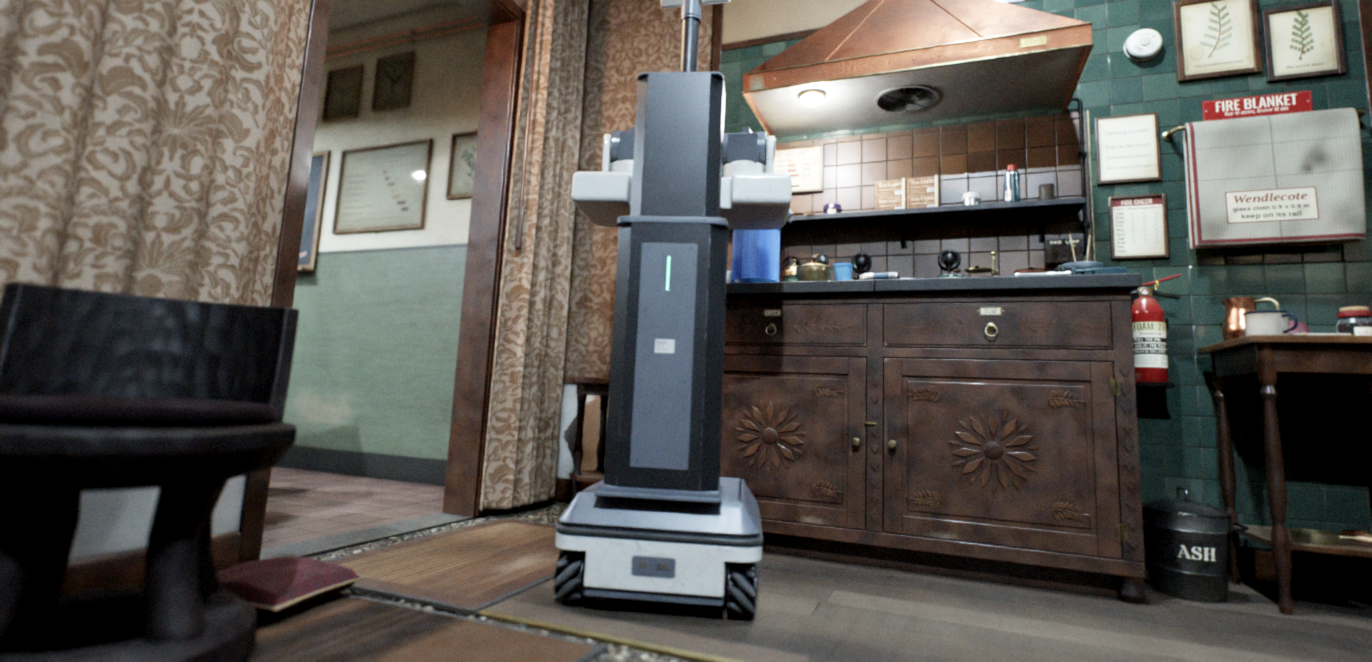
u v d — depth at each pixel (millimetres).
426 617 1385
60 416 911
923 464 1987
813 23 2915
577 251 3192
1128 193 2358
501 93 2791
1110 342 1852
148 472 947
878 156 2696
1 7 1226
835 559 2085
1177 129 2269
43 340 1188
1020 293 1956
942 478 1962
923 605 1650
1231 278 2208
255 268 1724
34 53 1297
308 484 3156
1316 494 2046
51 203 1288
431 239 3562
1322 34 2208
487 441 2522
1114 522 1786
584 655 1222
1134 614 1656
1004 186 2437
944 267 2525
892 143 2684
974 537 1906
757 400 2207
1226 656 1386
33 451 873
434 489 3175
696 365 1533
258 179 1697
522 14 2845
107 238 1392
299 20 1856
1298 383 2102
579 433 2655
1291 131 2131
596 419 3027
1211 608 1744
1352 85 2164
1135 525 1765
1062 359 1890
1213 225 2173
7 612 927
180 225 1516
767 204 1730
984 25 2172
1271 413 1787
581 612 1478
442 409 3363
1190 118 2321
